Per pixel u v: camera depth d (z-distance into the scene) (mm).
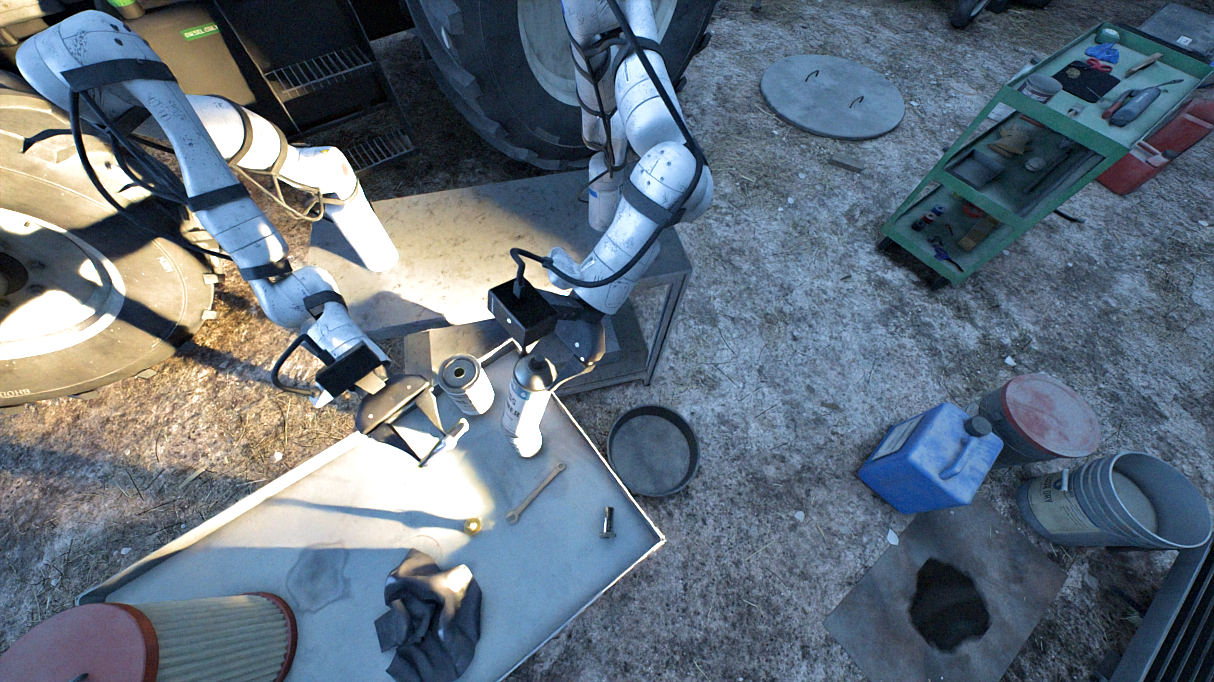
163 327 1629
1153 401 1869
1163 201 2524
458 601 727
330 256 1127
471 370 816
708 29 3396
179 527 1540
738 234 2306
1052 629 1439
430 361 1722
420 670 676
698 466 1603
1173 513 1363
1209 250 2334
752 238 2294
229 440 1700
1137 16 3739
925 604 1467
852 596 1476
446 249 1146
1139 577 1521
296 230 2256
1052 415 1429
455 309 1052
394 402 599
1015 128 1974
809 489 1655
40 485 1598
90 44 419
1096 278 2213
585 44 580
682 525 1582
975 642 1415
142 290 1506
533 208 1228
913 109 2921
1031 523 1590
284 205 712
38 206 1172
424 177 2476
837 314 2063
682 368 1902
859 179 2549
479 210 1220
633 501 802
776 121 2813
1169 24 2596
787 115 2783
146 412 1749
